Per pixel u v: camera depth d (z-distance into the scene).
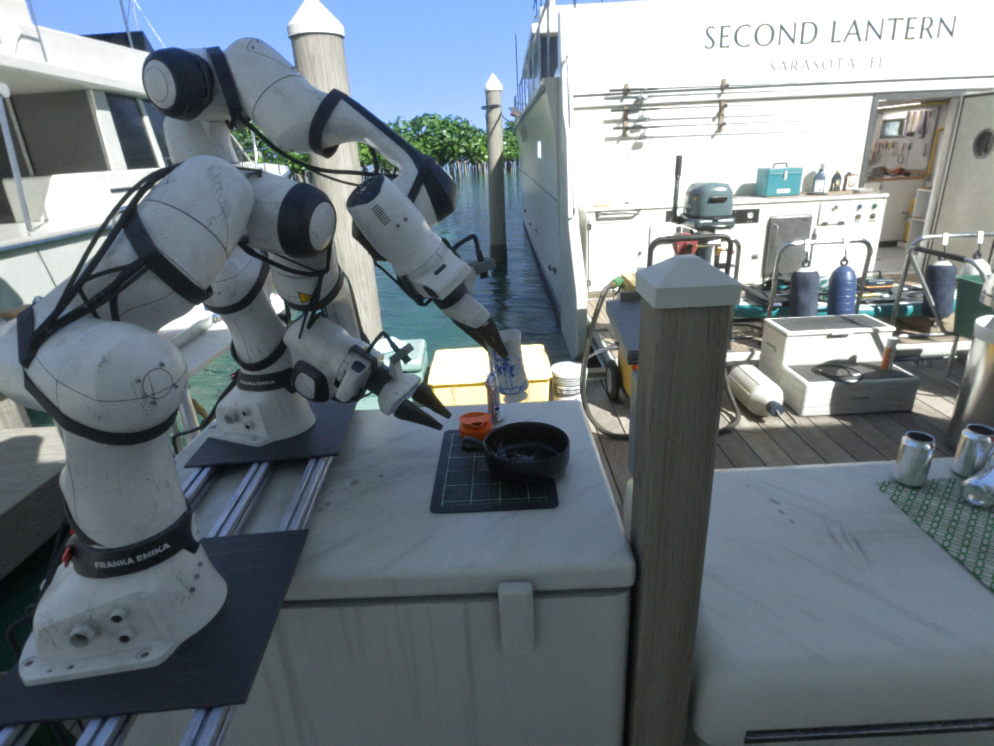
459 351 3.164
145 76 0.844
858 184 5.605
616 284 2.708
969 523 1.161
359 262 3.512
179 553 0.651
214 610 0.691
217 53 0.844
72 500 0.584
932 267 3.679
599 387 3.509
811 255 5.316
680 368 0.679
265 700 0.898
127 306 0.617
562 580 0.805
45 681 0.606
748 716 0.880
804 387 2.928
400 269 0.827
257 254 0.798
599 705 0.902
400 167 0.893
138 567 0.615
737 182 5.601
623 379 3.161
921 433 1.287
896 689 0.863
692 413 0.701
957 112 5.342
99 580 0.612
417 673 0.875
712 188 3.298
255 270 1.003
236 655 0.633
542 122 6.473
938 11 5.057
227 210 0.659
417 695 0.893
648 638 0.841
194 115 0.881
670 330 0.661
